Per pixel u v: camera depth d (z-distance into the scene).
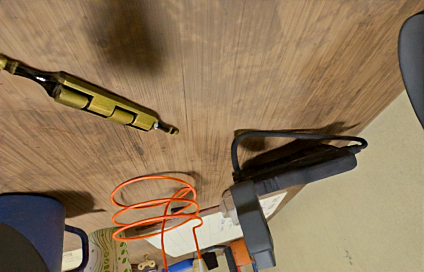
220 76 0.154
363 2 0.137
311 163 0.240
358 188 0.363
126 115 0.148
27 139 0.152
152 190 0.278
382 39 0.169
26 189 0.201
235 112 0.193
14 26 0.097
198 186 0.310
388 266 0.339
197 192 0.329
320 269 0.528
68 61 0.116
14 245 0.067
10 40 0.101
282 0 0.121
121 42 0.116
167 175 0.256
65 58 0.114
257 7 0.120
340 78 0.195
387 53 0.184
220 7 0.115
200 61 0.139
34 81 0.120
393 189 0.304
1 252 0.063
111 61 0.123
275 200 0.454
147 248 0.558
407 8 0.150
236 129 0.216
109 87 0.136
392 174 0.301
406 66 0.062
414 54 0.058
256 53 0.146
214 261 0.931
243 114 0.199
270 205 0.477
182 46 0.127
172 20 0.114
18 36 0.100
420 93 0.063
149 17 0.109
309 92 0.199
